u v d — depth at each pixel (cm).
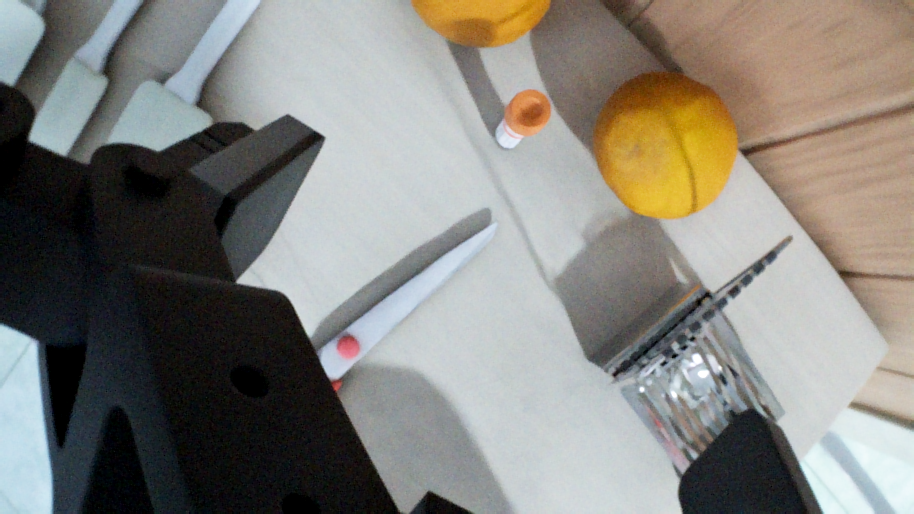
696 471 11.7
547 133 34.8
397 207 34.1
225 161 7.1
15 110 5.1
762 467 10.1
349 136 33.8
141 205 5.3
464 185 34.4
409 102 34.0
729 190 35.9
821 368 36.9
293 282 33.7
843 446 123.6
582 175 35.0
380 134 33.9
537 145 34.8
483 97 34.4
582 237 35.1
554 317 35.1
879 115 24.5
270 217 9.2
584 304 35.2
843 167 29.7
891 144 25.0
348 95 33.7
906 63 20.6
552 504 35.4
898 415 46.1
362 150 33.9
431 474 34.7
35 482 107.4
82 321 5.7
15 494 106.8
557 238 35.0
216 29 32.0
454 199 34.4
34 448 107.3
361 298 34.1
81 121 31.3
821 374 36.9
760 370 36.4
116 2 31.2
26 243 5.1
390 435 34.4
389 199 34.1
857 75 23.7
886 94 23.0
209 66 32.1
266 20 33.1
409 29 33.9
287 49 33.3
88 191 5.1
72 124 31.1
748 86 31.5
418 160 34.2
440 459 34.7
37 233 5.1
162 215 5.4
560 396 35.3
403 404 34.5
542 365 35.1
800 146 31.7
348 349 32.9
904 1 18.0
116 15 31.3
